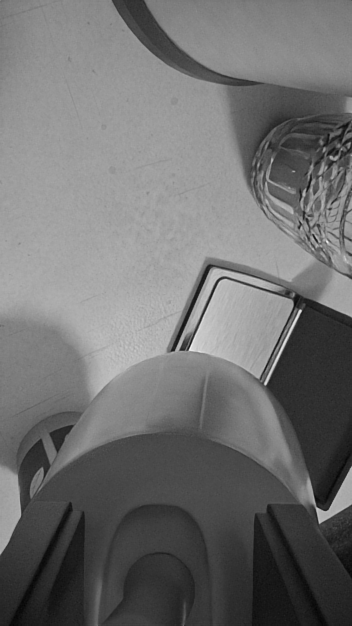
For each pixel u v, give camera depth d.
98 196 0.330
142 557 0.103
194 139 0.340
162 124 0.329
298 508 0.090
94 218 0.334
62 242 0.331
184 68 0.301
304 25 0.182
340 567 0.070
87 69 0.302
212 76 0.302
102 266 0.347
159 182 0.342
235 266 0.386
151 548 0.105
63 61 0.296
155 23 0.277
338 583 0.066
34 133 0.303
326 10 0.168
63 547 0.078
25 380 0.355
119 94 0.313
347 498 0.533
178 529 0.105
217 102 0.338
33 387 0.359
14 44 0.284
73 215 0.328
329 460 0.406
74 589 0.084
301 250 0.404
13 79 0.290
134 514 0.105
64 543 0.079
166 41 0.283
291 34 0.193
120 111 0.317
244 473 0.107
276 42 0.205
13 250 0.322
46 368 0.358
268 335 0.408
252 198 0.372
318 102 0.365
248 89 0.343
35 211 0.318
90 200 0.329
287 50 0.204
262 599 0.085
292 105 0.358
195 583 0.104
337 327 0.399
